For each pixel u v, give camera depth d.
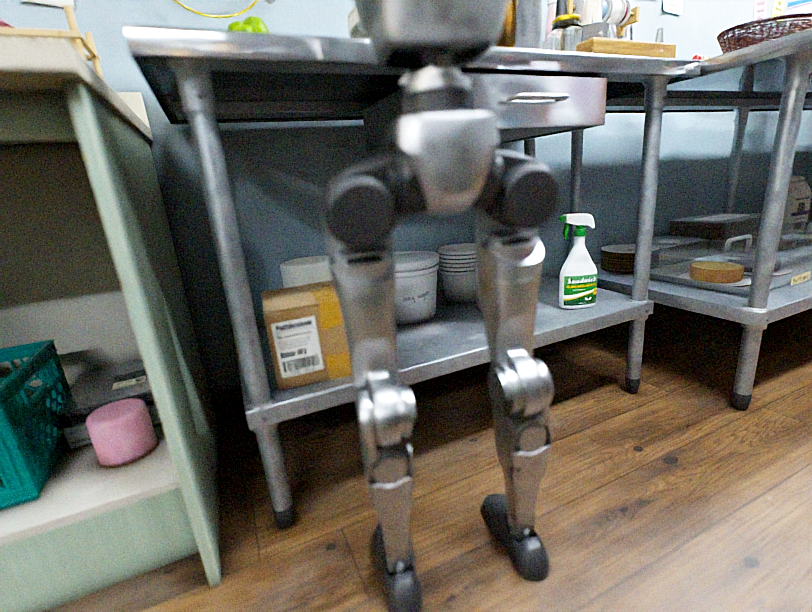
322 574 0.770
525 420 0.681
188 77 0.623
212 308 1.259
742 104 1.788
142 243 0.712
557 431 1.141
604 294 1.312
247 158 1.205
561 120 0.908
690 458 0.994
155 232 0.878
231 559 0.817
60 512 0.729
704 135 2.024
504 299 0.638
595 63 0.887
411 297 1.159
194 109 0.636
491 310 0.668
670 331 1.746
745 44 1.067
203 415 1.029
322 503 0.947
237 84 0.897
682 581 0.705
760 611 0.650
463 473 1.009
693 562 0.737
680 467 0.967
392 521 0.671
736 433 1.070
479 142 0.506
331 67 0.730
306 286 0.988
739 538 0.777
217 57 0.602
